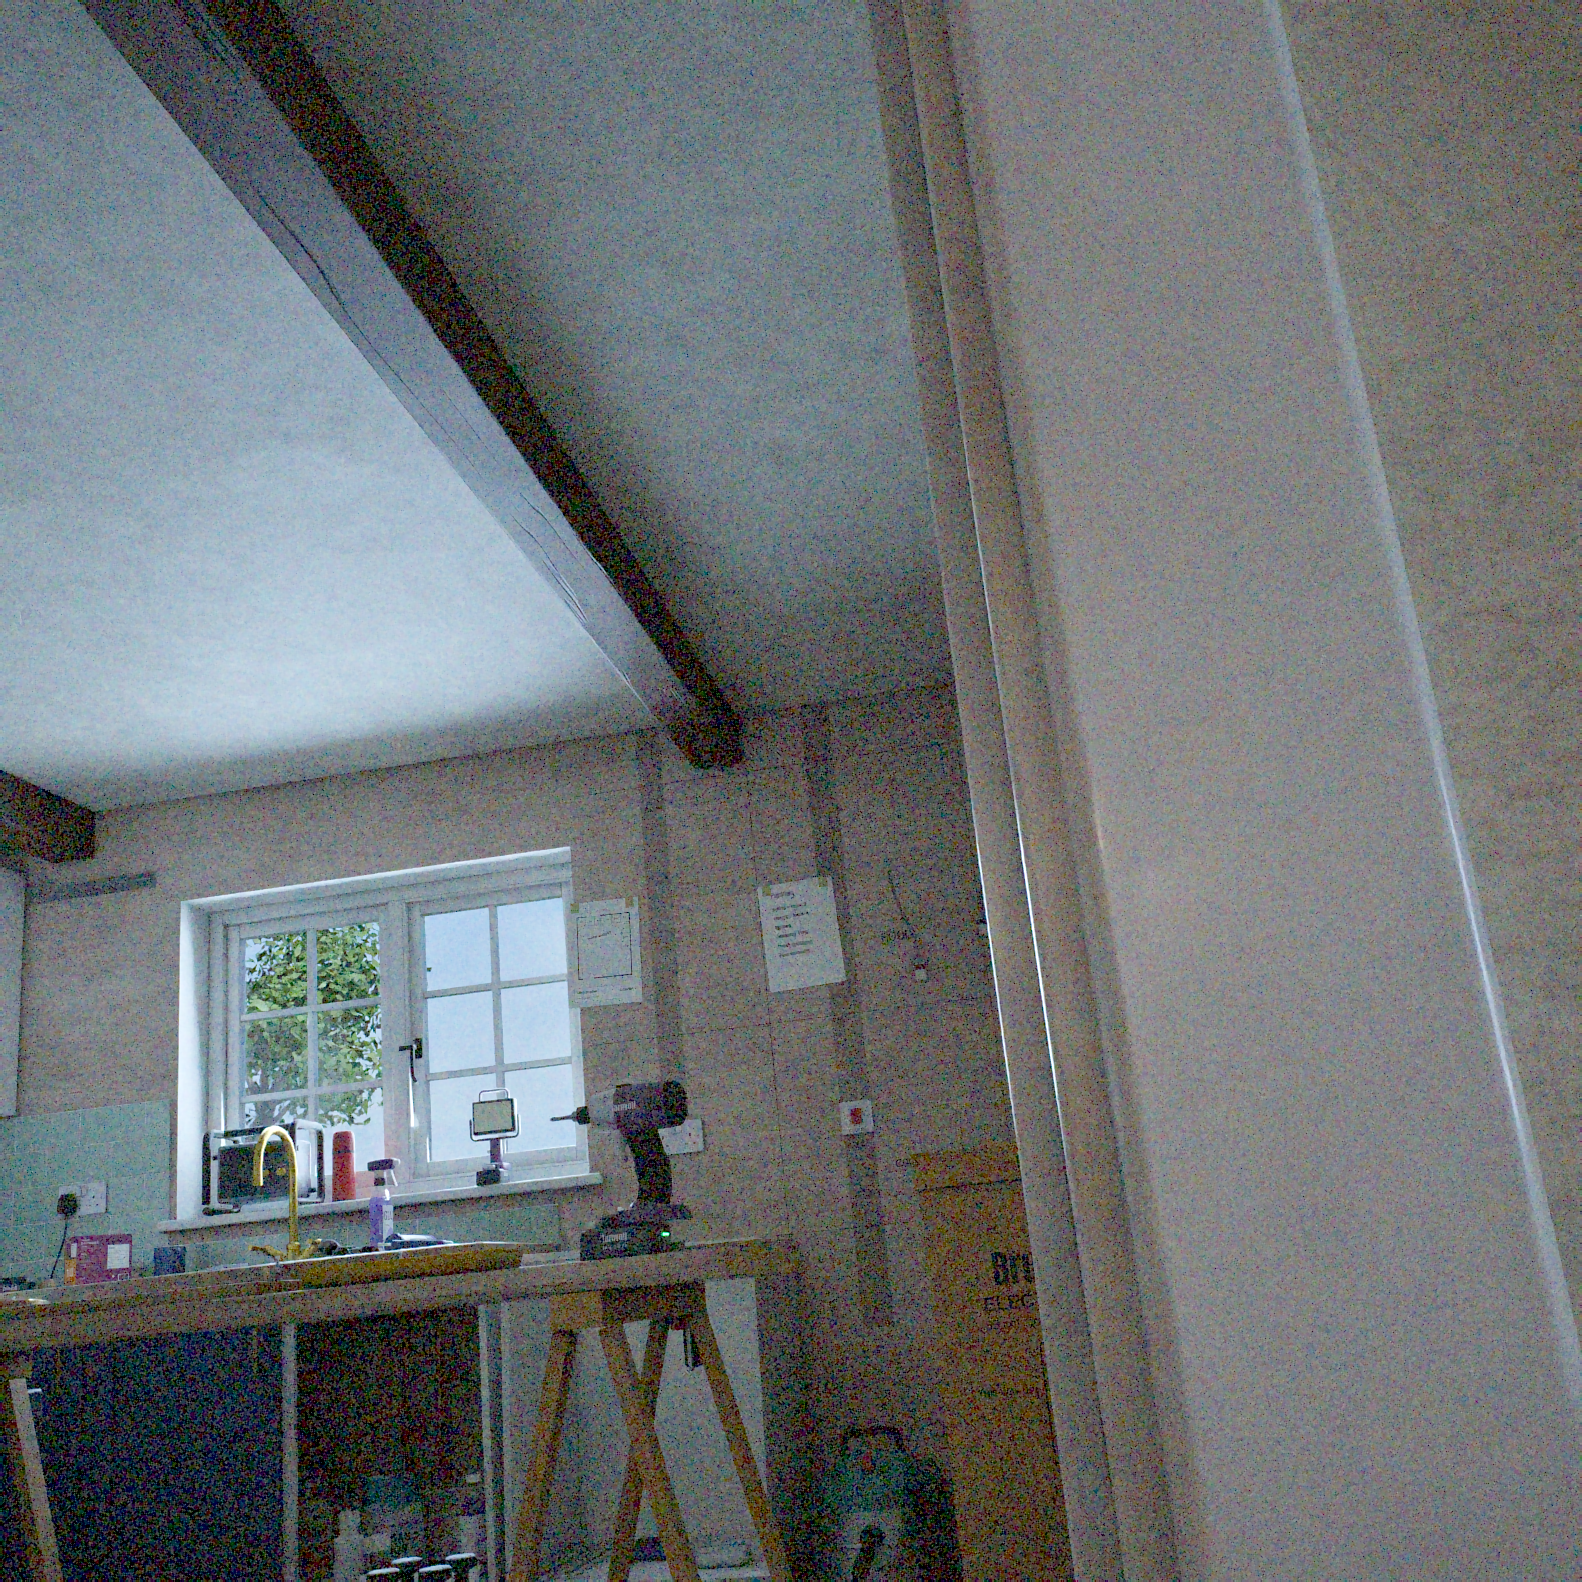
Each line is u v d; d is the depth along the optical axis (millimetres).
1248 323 275
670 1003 4452
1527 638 267
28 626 3641
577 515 3124
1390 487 278
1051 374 279
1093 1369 332
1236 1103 242
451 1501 4145
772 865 4509
